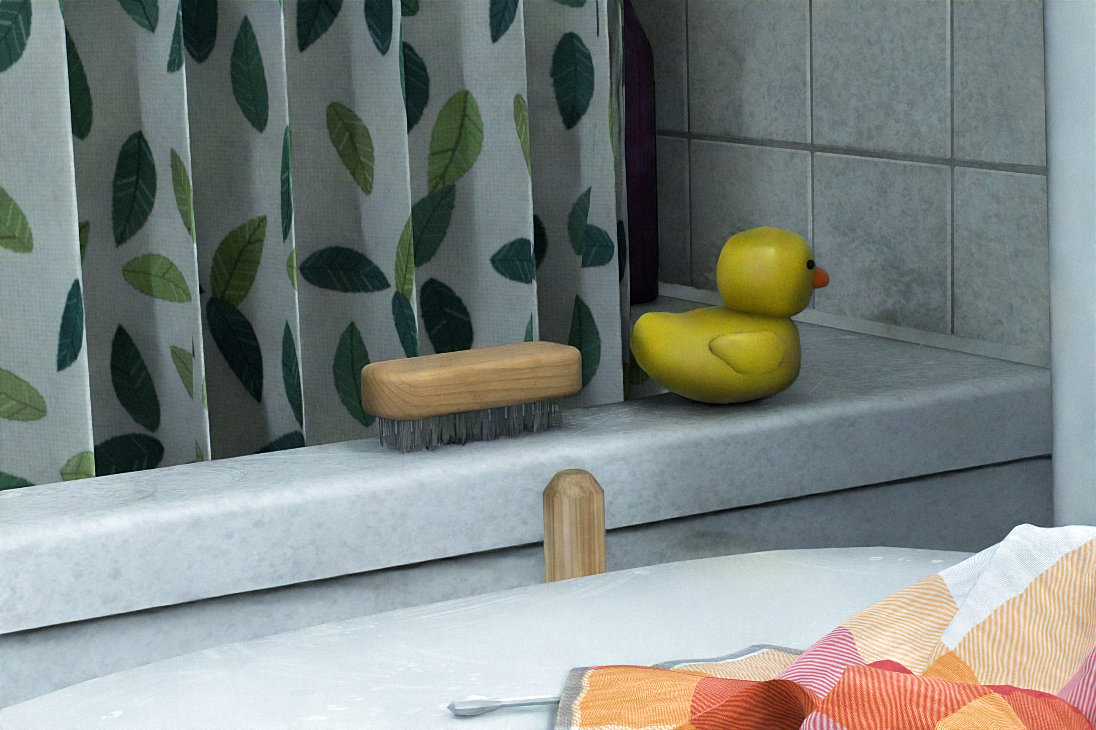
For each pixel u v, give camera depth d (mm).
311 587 1054
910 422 1197
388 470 1072
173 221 1144
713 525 1154
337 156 1222
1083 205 956
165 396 1167
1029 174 1266
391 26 1179
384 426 1116
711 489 1143
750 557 874
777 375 1171
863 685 541
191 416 1153
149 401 1176
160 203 1150
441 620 804
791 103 1409
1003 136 1276
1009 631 633
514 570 1103
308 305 1247
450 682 733
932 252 1328
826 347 1331
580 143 1275
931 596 662
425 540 1072
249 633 1043
